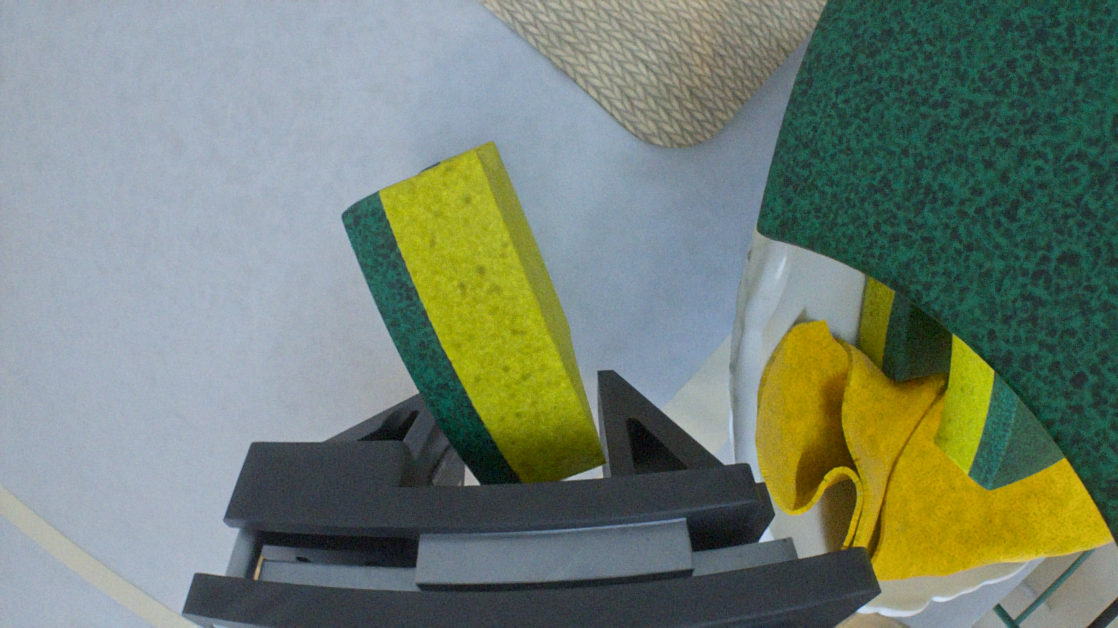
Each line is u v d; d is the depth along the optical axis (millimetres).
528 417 96
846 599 56
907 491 164
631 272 179
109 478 207
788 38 148
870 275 68
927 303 59
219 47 145
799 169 79
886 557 146
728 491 70
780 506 149
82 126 149
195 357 185
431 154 163
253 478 77
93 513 217
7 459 204
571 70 151
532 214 171
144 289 174
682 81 153
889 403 158
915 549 151
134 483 208
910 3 57
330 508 72
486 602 61
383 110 157
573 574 65
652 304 183
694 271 179
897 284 64
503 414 95
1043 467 106
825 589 57
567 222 172
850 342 182
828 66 72
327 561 81
